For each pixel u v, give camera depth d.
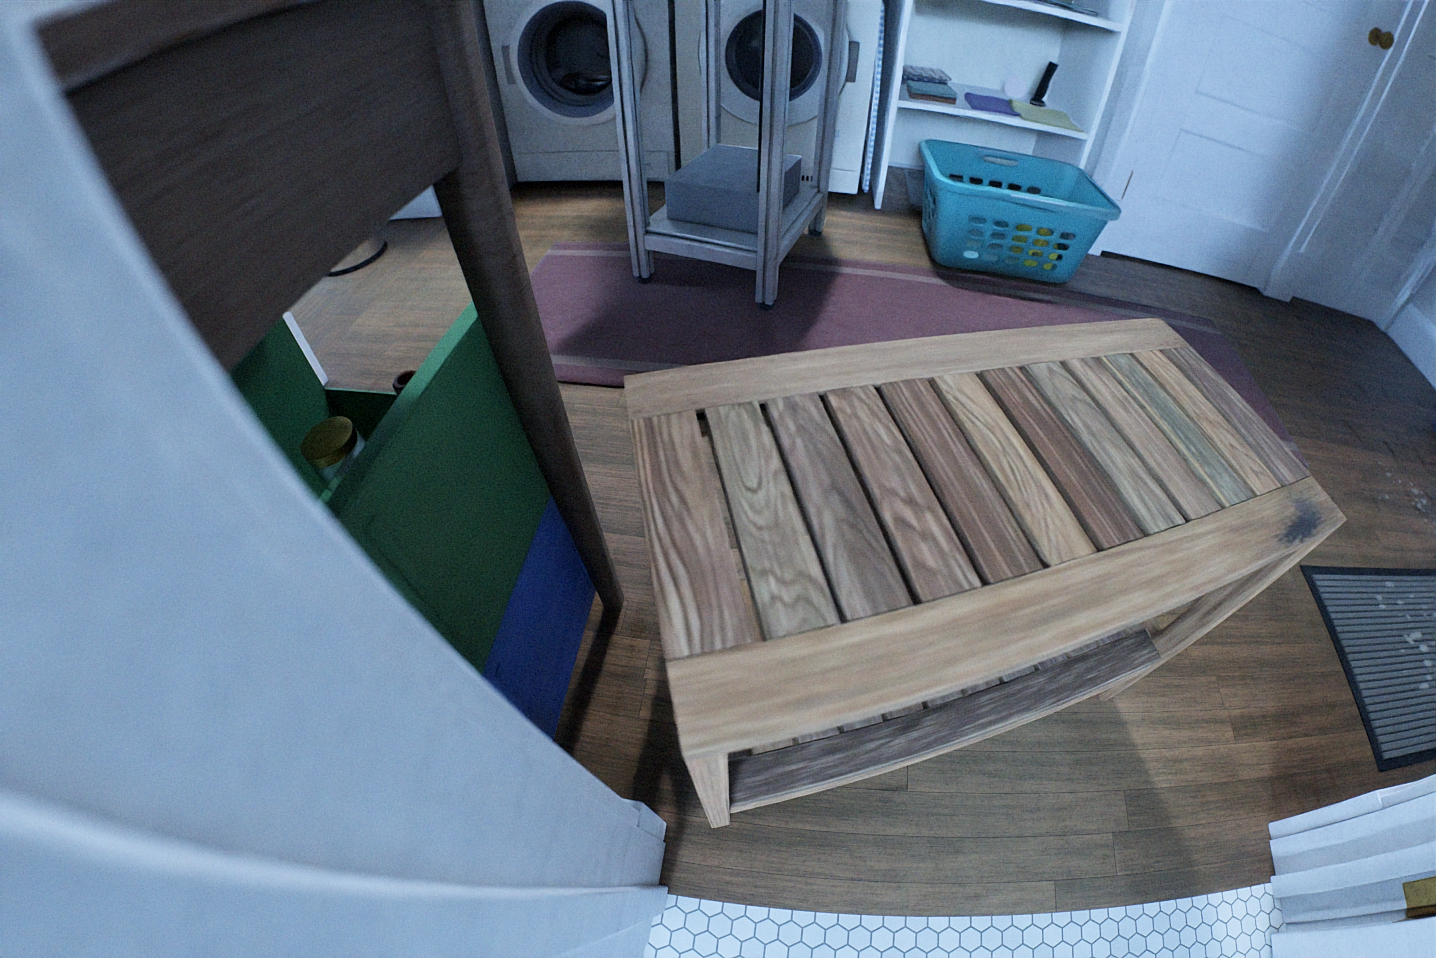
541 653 0.624
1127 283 1.508
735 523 0.364
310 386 0.570
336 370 1.166
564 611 0.694
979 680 0.301
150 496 0.056
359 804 0.101
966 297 1.374
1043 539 0.355
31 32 0.063
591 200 1.744
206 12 0.111
